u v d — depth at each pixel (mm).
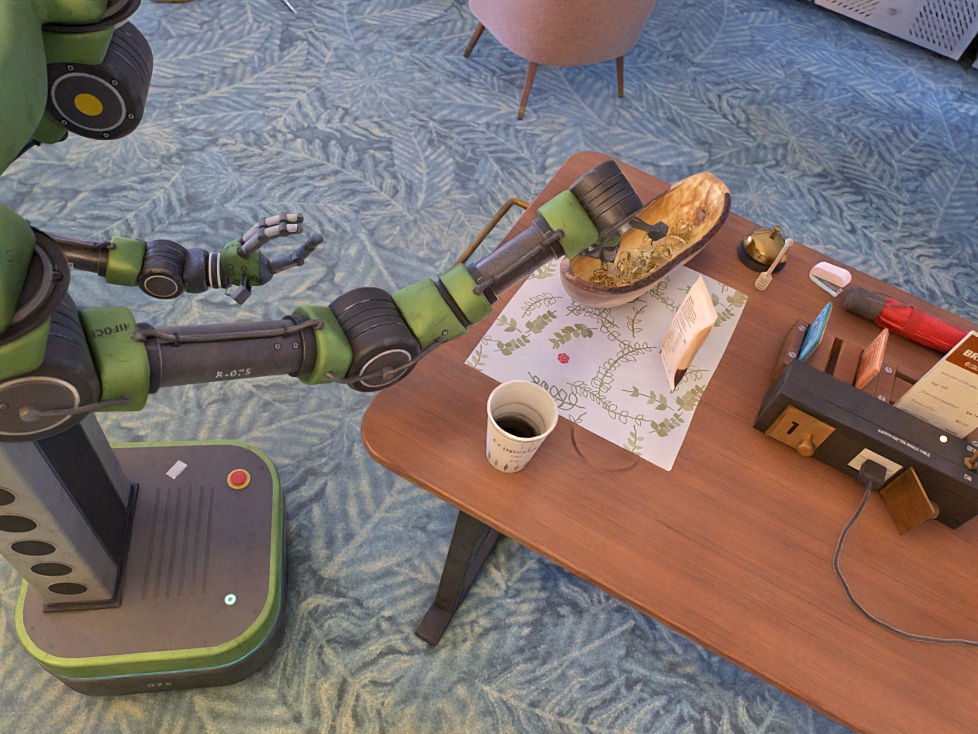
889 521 1053
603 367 1133
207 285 1222
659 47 3470
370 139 2764
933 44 3737
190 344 765
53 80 870
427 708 1660
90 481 1312
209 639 1429
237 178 2536
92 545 1318
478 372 1092
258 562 1530
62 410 666
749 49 3590
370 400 2104
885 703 900
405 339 887
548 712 1695
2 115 660
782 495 1050
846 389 1060
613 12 2663
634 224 1059
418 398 1049
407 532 1893
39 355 609
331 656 1692
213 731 1569
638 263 1247
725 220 1248
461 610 1799
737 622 930
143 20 2971
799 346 1161
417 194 2630
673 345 1081
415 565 1846
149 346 735
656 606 926
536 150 2880
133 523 1536
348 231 2473
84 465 1282
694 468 1053
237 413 2015
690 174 2944
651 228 1033
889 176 3151
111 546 1425
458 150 2806
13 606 1649
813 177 3061
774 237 1294
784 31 3750
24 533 1166
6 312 575
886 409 1050
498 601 1826
